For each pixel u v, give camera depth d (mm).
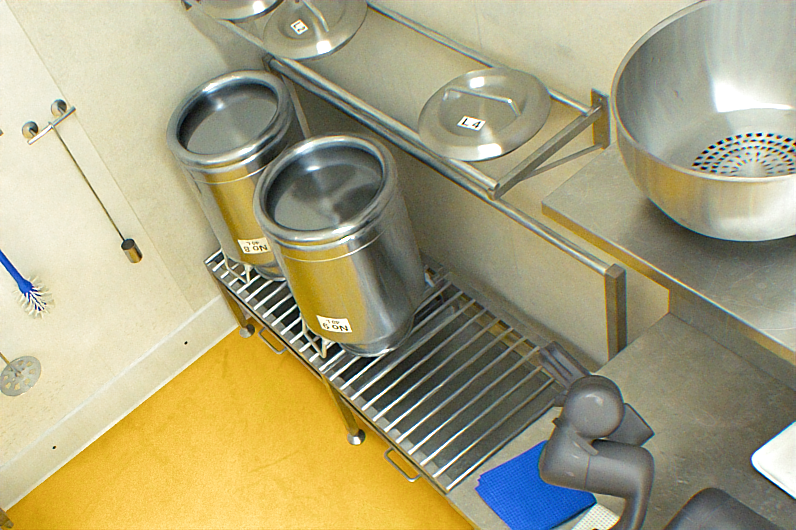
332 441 3069
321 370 2724
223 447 3216
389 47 2270
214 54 2772
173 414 3374
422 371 2799
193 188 2658
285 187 2381
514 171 1725
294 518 2969
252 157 2479
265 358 3355
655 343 1859
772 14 1232
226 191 2567
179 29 2663
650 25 1505
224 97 2668
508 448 1856
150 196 2957
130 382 3379
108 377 3333
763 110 1302
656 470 1725
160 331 3332
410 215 2862
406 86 2330
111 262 3033
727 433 1713
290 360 3309
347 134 2336
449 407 2701
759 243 1231
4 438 3246
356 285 2329
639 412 1796
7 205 2711
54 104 2594
